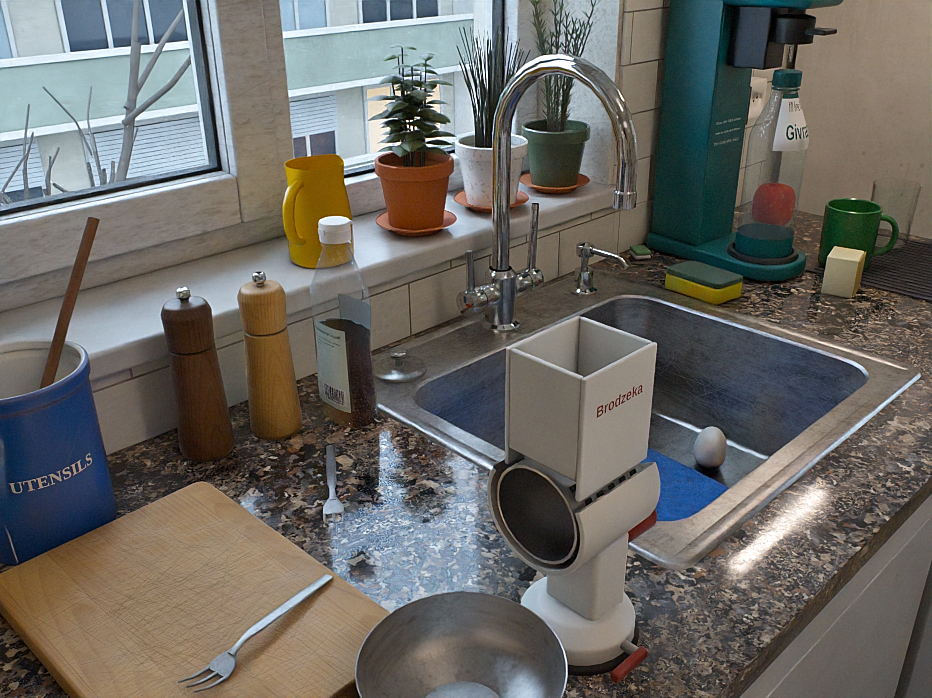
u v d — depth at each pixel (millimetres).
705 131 1337
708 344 1232
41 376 803
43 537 748
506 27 1376
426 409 1064
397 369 1063
